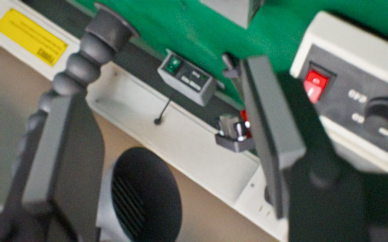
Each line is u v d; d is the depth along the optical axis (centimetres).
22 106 79.4
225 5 26.7
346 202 6.3
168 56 59.0
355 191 6.5
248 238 68.3
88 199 9.6
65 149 8.8
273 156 7.5
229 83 56.3
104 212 36.0
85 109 10.7
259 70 9.5
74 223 8.5
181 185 71.8
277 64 37.8
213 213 70.0
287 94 9.3
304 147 8.0
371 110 22.6
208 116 73.7
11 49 73.6
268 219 58.2
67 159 8.8
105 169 74.3
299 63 25.0
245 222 68.9
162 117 66.7
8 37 74.0
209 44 45.6
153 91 68.0
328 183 6.6
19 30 73.8
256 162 63.0
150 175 43.5
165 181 43.8
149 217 43.0
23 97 79.8
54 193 7.8
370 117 22.4
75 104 10.0
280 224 57.8
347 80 23.5
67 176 8.6
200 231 69.6
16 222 7.3
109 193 35.0
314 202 6.4
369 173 7.3
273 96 8.7
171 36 52.9
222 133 46.8
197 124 65.6
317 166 6.8
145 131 66.5
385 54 21.9
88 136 10.5
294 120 8.6
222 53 43.6
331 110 25.9
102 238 40.6
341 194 6.5
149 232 41.6
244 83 10.4
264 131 8.0
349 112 25.1
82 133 10.1
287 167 7.7
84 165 9.8
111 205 34.6
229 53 43.3
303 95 9.2
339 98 24.8
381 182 7.1
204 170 63.8
